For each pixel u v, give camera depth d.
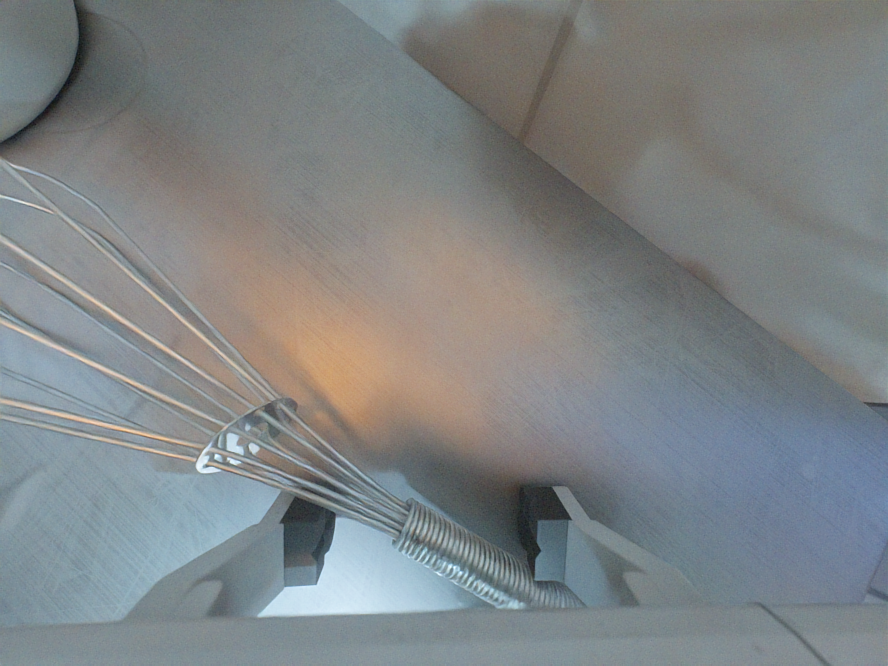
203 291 0.117
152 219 0.121
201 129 0.129
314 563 0.085
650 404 0.119
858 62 0.078
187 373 0.111
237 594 0.073
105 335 0.112
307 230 0.124
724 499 0.114
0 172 0.121
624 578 0.069
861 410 0.123
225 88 0.133
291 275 0.120
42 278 0.114
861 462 0.119
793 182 0.104
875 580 0.860
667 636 0.050
